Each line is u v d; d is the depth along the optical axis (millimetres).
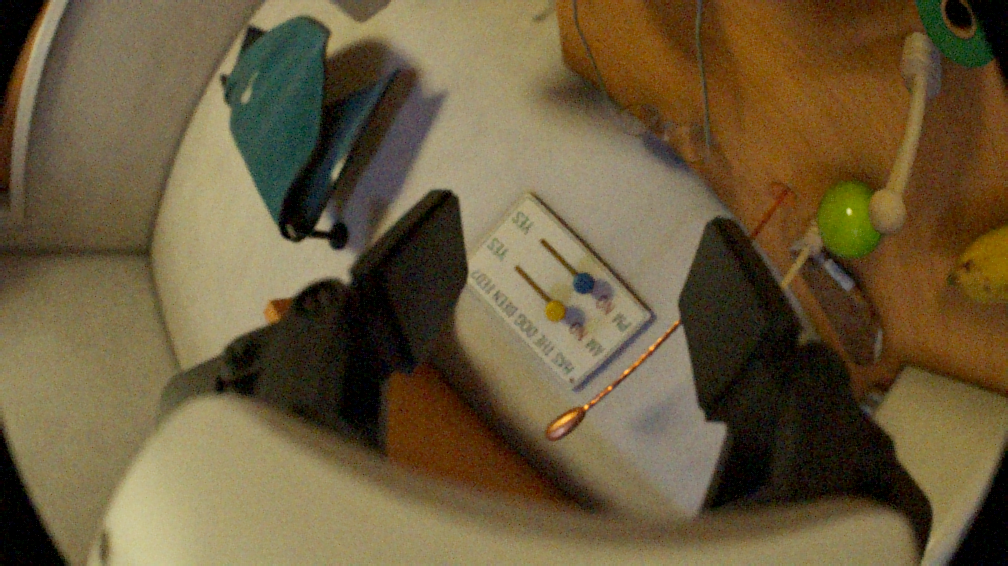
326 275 420
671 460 310
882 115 62
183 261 576
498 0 356
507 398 358
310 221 344
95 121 256
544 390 347
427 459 244
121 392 360
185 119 578
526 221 338
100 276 433
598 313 321
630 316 313
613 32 209
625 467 324
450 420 315
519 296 340
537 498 298
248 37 348
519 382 354
